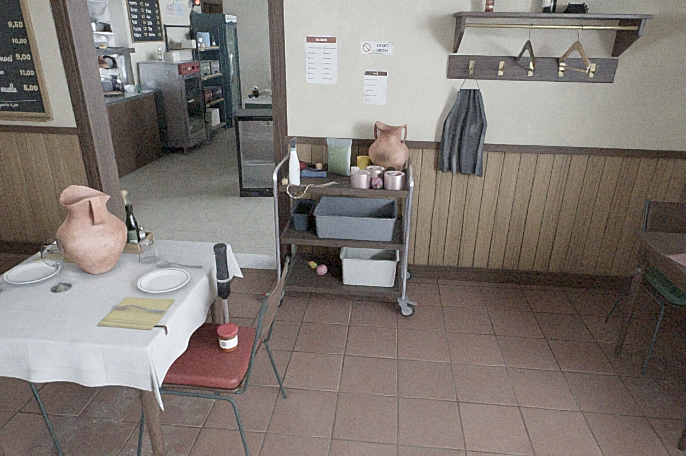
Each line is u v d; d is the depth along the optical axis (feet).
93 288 6.052
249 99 18.361
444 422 7.343
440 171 10.561
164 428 7.132
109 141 11.627
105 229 6.118
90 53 10.730
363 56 9.758
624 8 9.008
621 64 9.387
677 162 10.028
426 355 8.856
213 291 6.745
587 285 11.273
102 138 11.338
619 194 10.403
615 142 9.978
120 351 4.989
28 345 5.066
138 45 20.914
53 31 10.125
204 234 13.809
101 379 5.117
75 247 5.963
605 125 9.863
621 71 9.437
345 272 10.090
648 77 9.436
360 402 7.700
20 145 11.225
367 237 9.665
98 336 5.123
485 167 10.439
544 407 7.687
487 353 8.947
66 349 5.043
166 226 14.305
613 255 10.968
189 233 13.854
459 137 10.104
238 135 16.033
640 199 10.405
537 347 9.151
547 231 10.885
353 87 10.017
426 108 10.051
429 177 10.634
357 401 7.720
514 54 9.489
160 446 5.778
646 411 7.657
